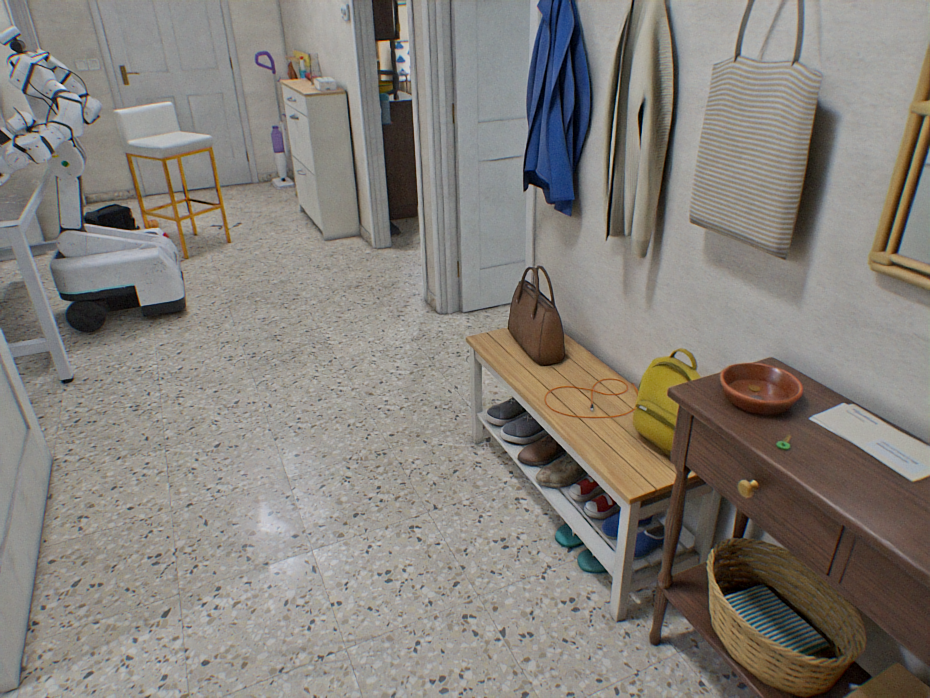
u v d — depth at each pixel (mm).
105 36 5335
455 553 2108
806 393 1421
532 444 2296
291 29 5550
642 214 1777
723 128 1470
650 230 1819
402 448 2597
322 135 4459
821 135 1344
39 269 4393
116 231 3662
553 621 1875
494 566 2058
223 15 5606
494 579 2013
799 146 1316
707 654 1773
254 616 1911
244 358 3264
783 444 1263
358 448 2603
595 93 1990
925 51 1134
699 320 1790
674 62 1669
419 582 2008
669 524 1596
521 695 1681
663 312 1921
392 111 4799
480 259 3571
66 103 2900
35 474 2305
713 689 1685
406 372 3112
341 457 2555
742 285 1623
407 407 2851
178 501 2352
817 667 1359
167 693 1706
